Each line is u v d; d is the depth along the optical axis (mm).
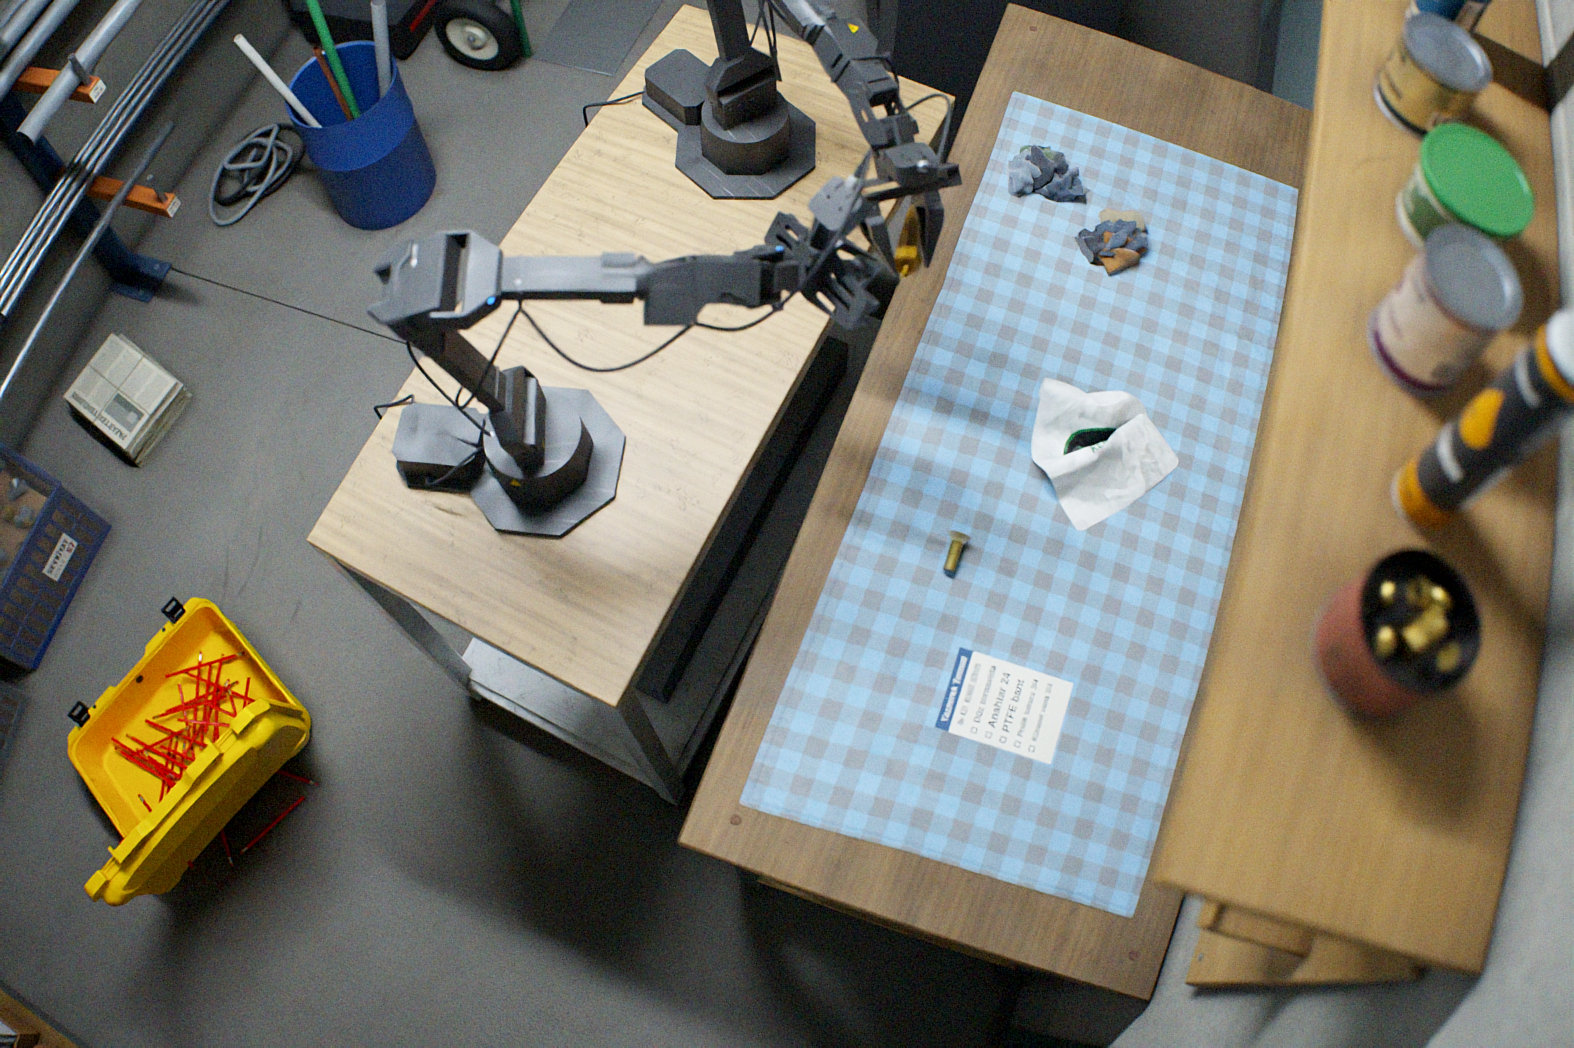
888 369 1574
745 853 1357
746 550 2207
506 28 2673
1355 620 625
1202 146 1721
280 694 2269
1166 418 1550
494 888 2155
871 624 1452
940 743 1401
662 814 2209
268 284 2627
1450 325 670
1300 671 679
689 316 1134
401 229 2673
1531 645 683
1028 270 1630
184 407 2505
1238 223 1667
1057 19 1813
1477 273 672
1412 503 699
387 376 2533
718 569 2112
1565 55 834
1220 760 661
